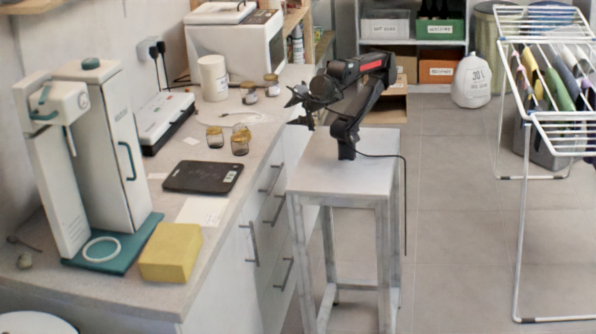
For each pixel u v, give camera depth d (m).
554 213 2.932
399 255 2.186
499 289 2.385
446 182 3.289
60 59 1.574
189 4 2.582
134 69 2.057
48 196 1.135
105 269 1.175
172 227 1.296
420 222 2.910
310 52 3.485
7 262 1.173
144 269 1.165
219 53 2.268
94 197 1.289
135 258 1.237
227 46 2.256
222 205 1.491
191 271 1.220
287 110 2.102
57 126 1.178
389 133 2.016
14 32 1.345
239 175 1.621
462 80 4.173
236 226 1.548
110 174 1.261
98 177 1.268
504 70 2.939
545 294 2.330
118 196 1.280
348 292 2.396
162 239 1.247
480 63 4.228
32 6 1.176
